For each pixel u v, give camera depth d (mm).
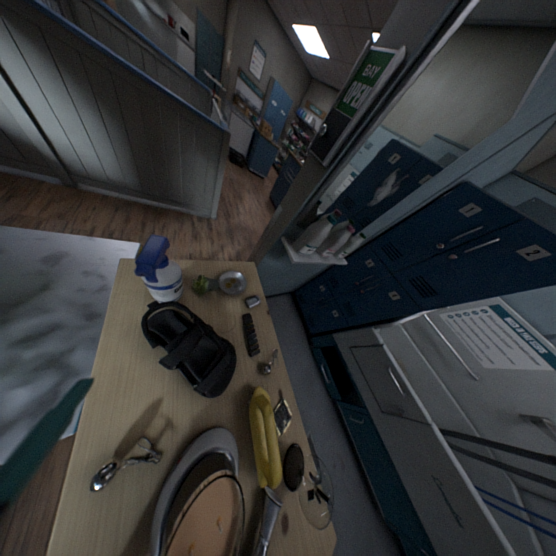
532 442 868
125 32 1251
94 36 1226
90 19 1166
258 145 3099
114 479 198
